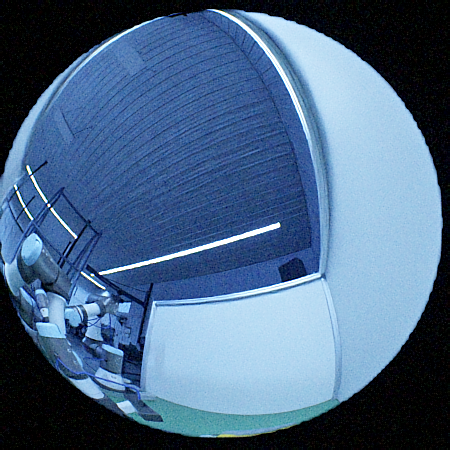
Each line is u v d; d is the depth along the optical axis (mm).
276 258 5564
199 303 718
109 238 5283
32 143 166
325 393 164
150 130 2866
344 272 302
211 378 407
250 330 527
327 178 275
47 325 76
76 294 7588
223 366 440
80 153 3008
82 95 1806
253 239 4981
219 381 387
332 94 109
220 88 2270
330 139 189
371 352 96
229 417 192
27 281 122
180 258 5799
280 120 2660
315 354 338
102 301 455
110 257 6209
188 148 3194
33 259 140
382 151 83
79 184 3680
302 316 477
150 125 2775
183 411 225
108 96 2101
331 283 442
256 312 576
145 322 5785
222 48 1569
